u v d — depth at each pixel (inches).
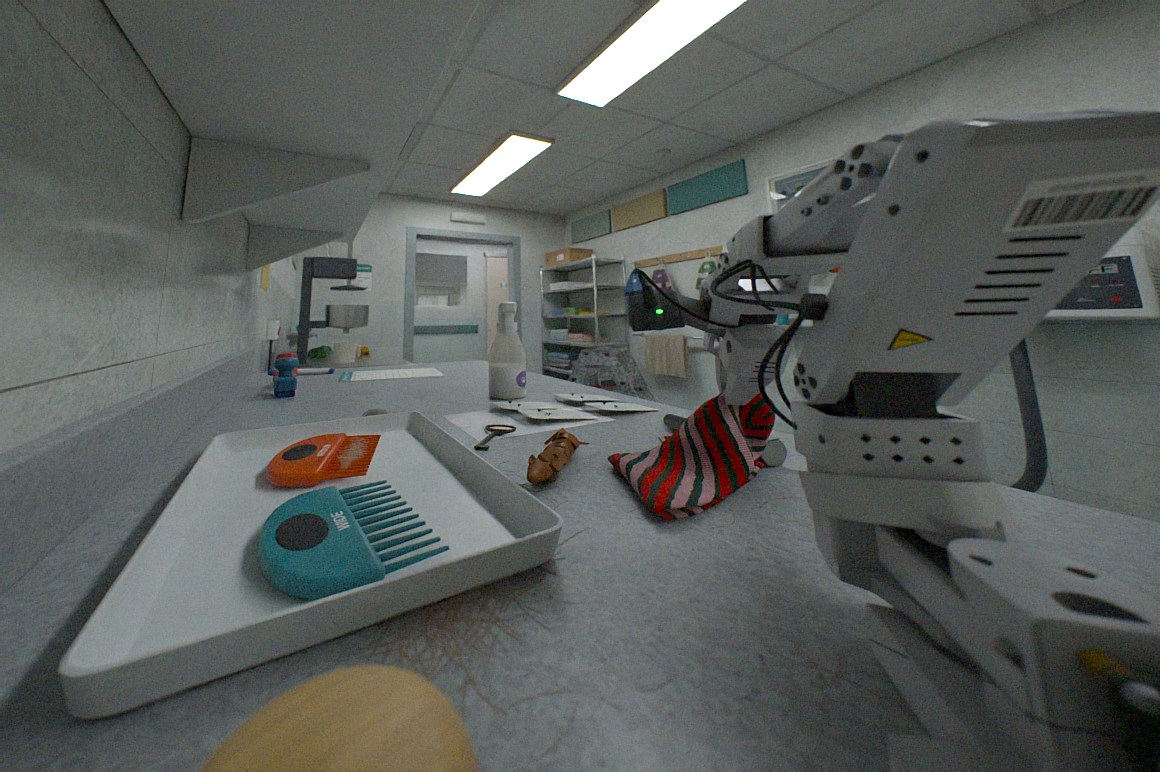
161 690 5.13
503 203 151.94
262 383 31.29
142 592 7.02
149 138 13.69
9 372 7.99
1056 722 3.19
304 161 19.61
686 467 12.33
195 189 17.48
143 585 7.17
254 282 39.70
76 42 9.42
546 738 4.72
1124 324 51.75
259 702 5.19
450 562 6.94
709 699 5.19
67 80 9.18
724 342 11.45
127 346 13.06
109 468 10.91
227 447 14.79
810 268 9.07
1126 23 52.90
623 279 134.55
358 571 7.13
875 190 5.52
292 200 27.37
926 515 5.26
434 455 14.30
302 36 11.53
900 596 5.68
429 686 2.89
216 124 16.67
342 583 6.90
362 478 12.28
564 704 5.13
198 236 20.05
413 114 15.98
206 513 10.13
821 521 6.76
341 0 10.24
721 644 6.05
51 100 8.69
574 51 65.49
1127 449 51.05
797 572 7.74
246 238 33.63
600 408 20.09
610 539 8.94
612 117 87.21
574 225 161.79
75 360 10.21
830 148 82.93
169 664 5.15
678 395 113.29
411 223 140.81
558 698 5.21
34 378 8.73
